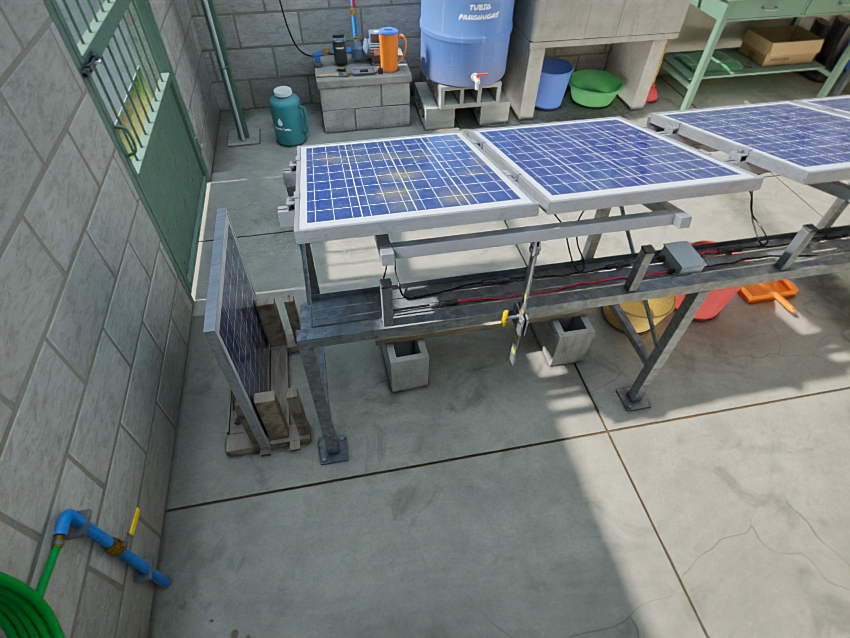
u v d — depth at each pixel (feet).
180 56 8.950
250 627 4.892
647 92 11.618
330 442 5.831
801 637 4.871
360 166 4.598
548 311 4.767
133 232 5.823
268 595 5.077
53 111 4.460
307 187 4.188
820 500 5.758
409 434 6.270
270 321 6.604
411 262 8.346
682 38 12.531
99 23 5.753
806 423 6.413
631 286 4.758
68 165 4.588
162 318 6.336
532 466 6.004
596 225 3.906
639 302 7.754
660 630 4.901
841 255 5.189
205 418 6.397
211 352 7.088
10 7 4.033
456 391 6.691
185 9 9.774
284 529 5.503
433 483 5.857
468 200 3.797
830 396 6.682
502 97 11.204
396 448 6.144
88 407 4.352
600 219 3.949
